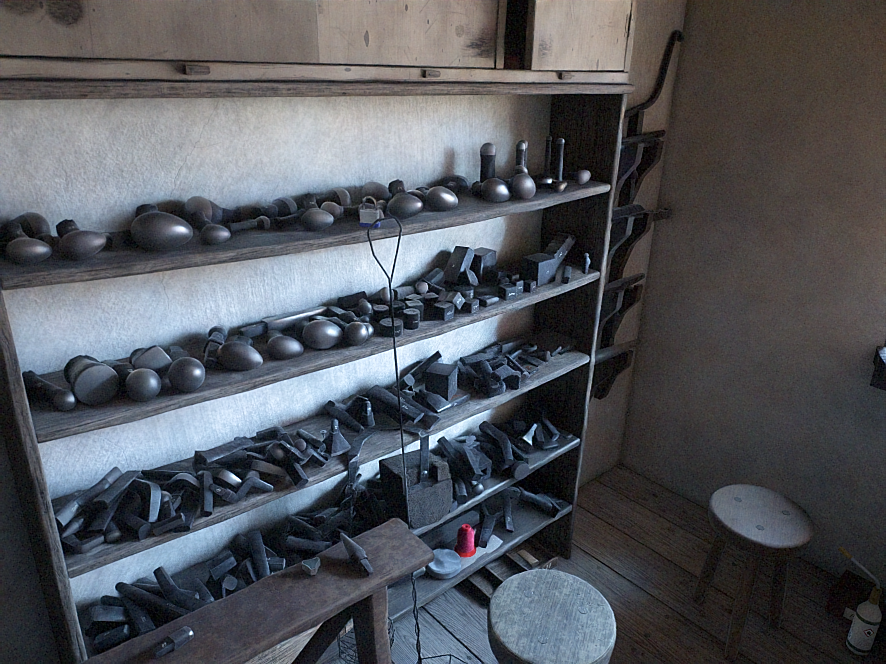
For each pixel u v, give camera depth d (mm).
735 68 2255
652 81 2334
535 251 2183
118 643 1391
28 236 1137
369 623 1379
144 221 1129
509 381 1912
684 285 2583
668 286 2637
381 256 1762
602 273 2024
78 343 1319
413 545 1398
